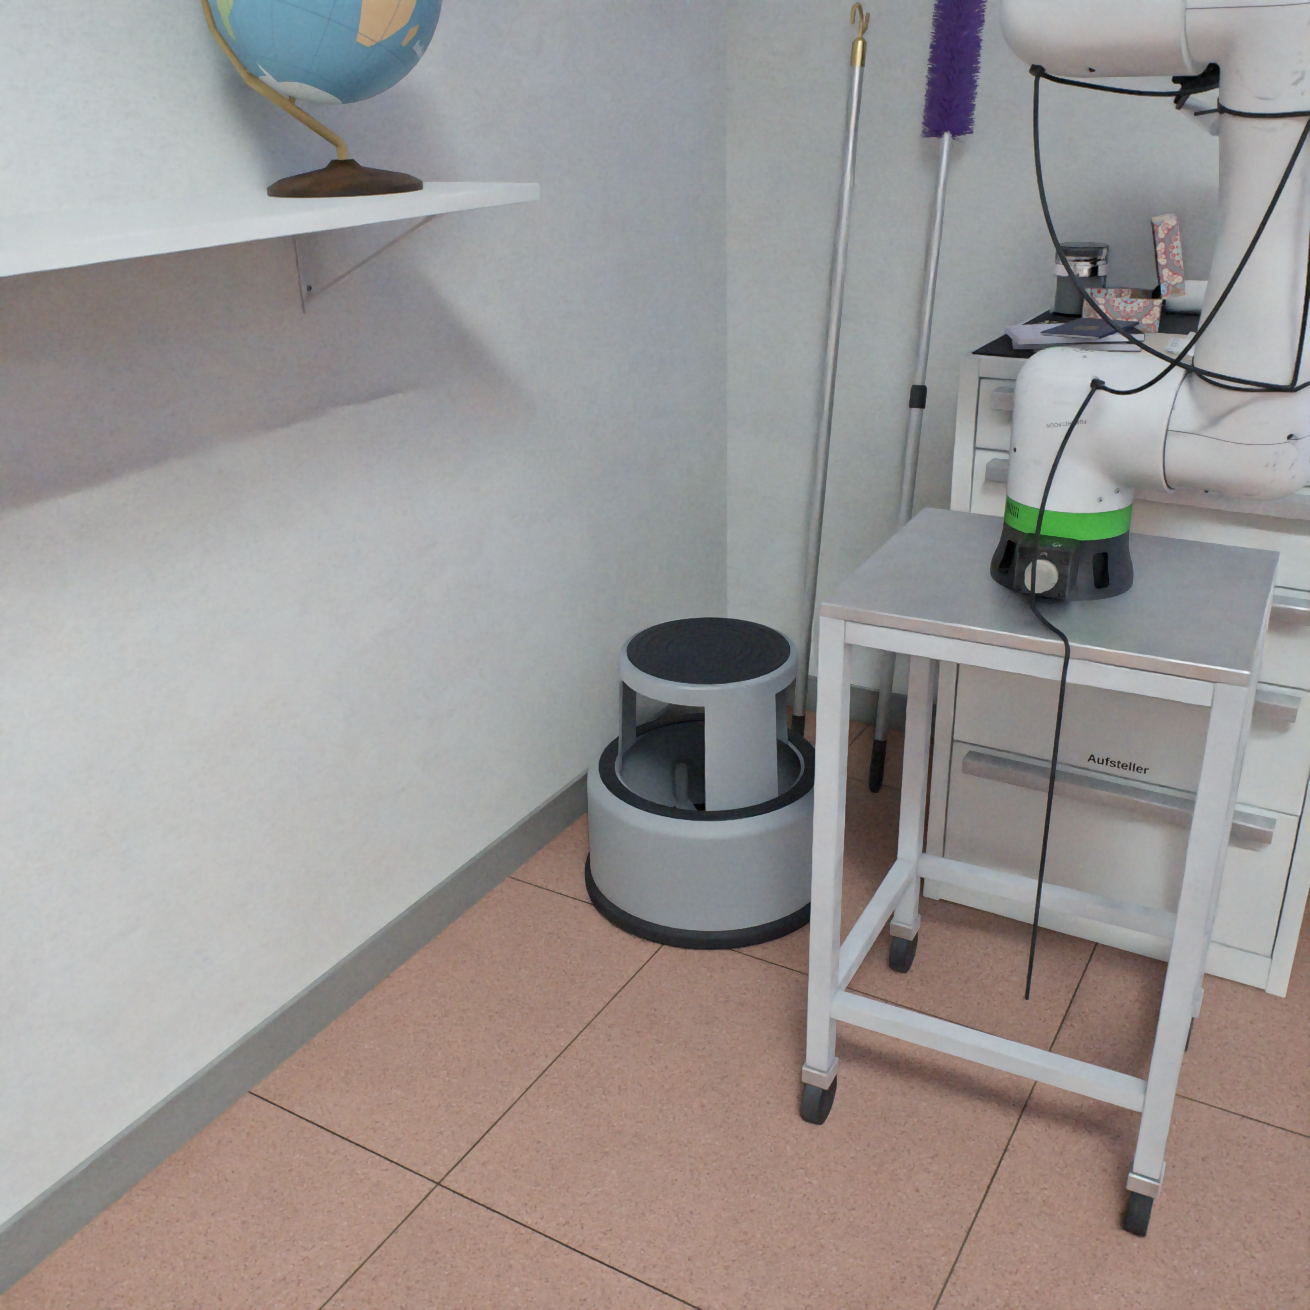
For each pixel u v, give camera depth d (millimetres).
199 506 1514
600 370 2205
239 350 1522
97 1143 1554
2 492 1293
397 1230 1533
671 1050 1813
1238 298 1152
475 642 2038
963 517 1652
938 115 2110
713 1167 1613
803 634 2484
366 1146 1658
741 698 1926
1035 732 1931
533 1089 1748
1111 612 1347
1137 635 1289
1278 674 1719
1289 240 1108
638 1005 1904
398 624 1867
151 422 1433
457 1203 1569
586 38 1995
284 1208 1567
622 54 2087
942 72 2101
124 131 1335
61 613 1378
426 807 2006
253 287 1522
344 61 1290
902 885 1828
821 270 2430
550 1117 1699
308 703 1735
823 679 1425
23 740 1366
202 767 1592
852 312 2429
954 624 1328
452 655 1992
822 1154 1628
